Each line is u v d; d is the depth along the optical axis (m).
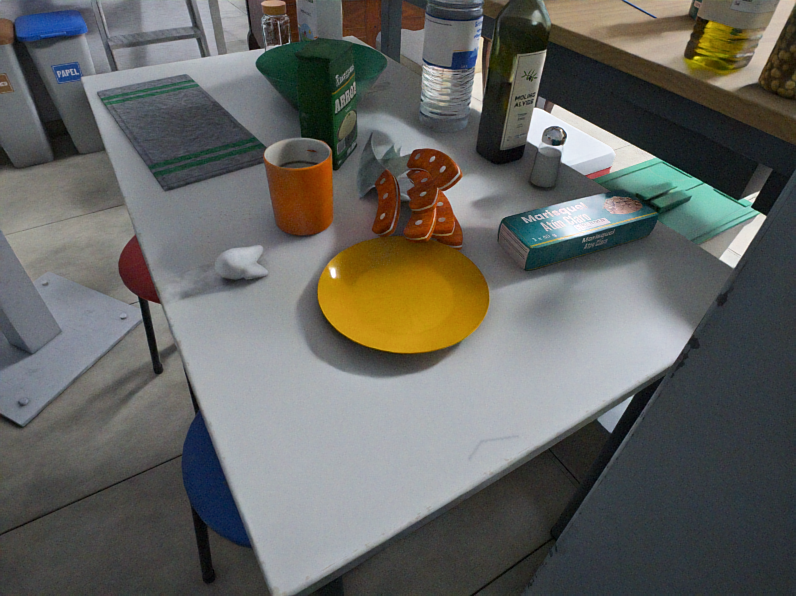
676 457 0.204
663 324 0.534
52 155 2.187
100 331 1.459
